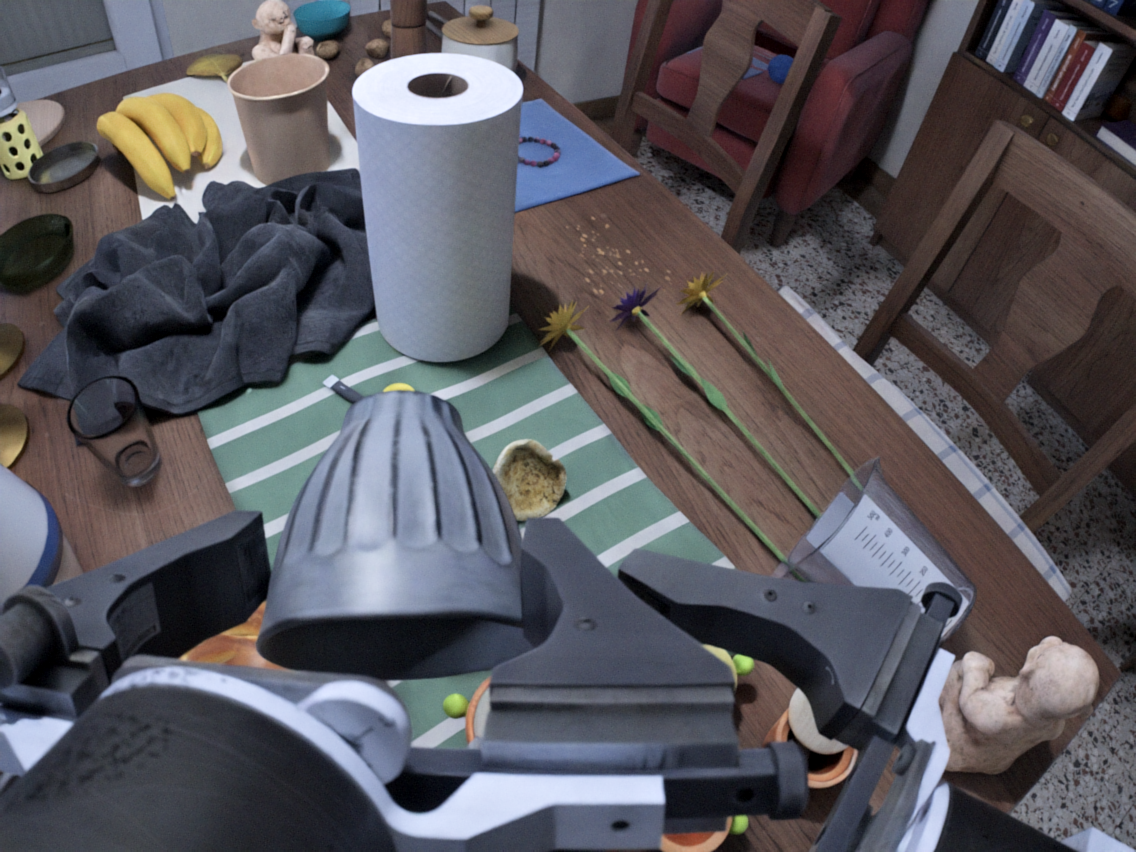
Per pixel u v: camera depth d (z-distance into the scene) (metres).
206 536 0.171
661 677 0.116
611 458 0.577
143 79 0.914
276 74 0.733
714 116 1.229
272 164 0.728
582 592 0.147
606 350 0.656
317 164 0.758
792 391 0.652
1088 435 1.708
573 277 0.714
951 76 1.631
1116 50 1.279
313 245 0.621
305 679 0.094
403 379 0.605
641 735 0.105
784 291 1.038
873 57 1.684
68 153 0.775
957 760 0.422
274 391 0.579
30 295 0.620
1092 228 0.743
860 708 0.173
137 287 0.545
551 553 0.167
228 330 0.575
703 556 0.531
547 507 0.538
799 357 0.682
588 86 2.280
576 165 0.841
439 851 0.089
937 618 0.197
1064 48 1.364
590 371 0.638
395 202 0.492
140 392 0.528
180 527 0.494
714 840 0.372
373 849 0.082
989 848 0.130
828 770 0.407
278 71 0.731
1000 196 1.655
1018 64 1.549
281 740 0.082
